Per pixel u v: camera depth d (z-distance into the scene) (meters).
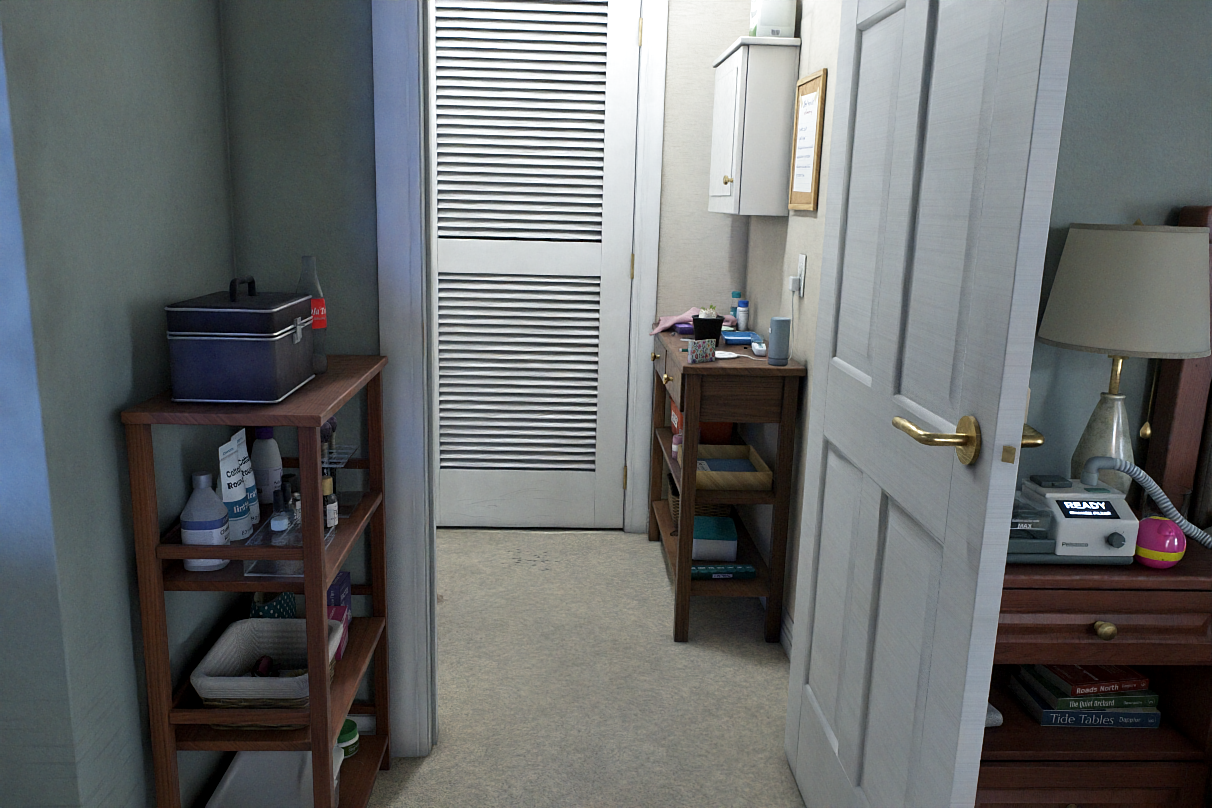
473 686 2.499
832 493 1.877
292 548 1.471
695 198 3.430
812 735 1.976
